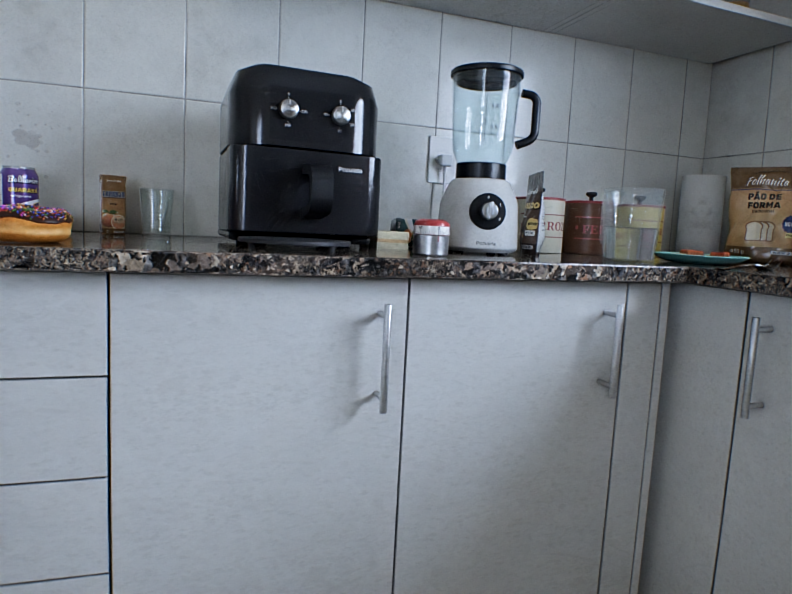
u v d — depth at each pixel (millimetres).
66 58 1157
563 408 1016
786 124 1485
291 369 844
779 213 1312
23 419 734
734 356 982
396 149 1410
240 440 831
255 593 865
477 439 964
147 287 766
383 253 949
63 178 1179
